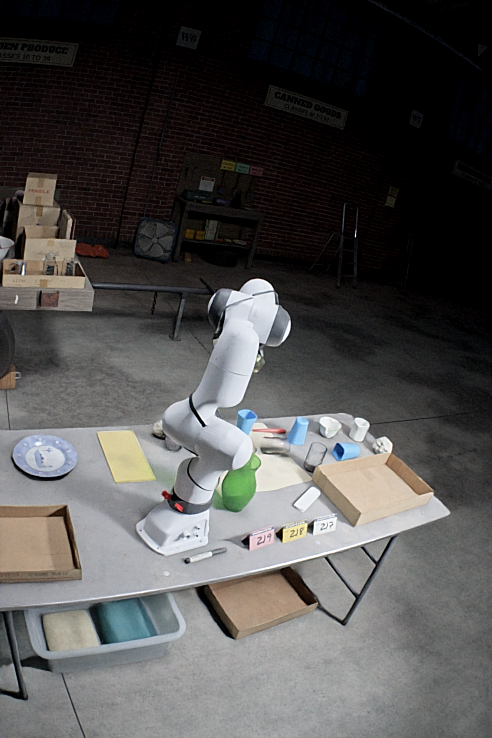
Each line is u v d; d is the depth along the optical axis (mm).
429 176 8650
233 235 7438
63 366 3538
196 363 4140
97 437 1718
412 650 2001
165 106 5922
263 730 1511
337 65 6873
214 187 6897
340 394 4301
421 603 2299
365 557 2552
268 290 1361
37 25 4588
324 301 6788
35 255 2903
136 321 4603
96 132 5778
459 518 3052
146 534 1362
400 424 4075
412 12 6638
